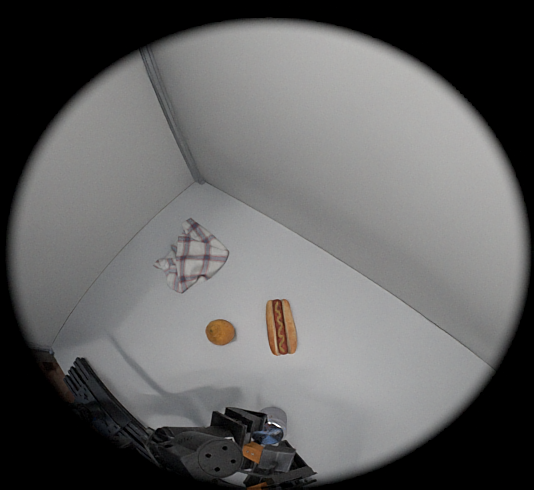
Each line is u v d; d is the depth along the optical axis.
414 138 0.210
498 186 0.159
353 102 0.222
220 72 0.283
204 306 0.589
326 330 0.547
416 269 0.417
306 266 0.623
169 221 0.711
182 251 0.650
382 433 0.396
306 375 0.501
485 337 0.367
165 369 0.516
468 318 0.384
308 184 0.441
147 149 0.524
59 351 0.519
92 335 0.553
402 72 0.140
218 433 0.225
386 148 0.254
